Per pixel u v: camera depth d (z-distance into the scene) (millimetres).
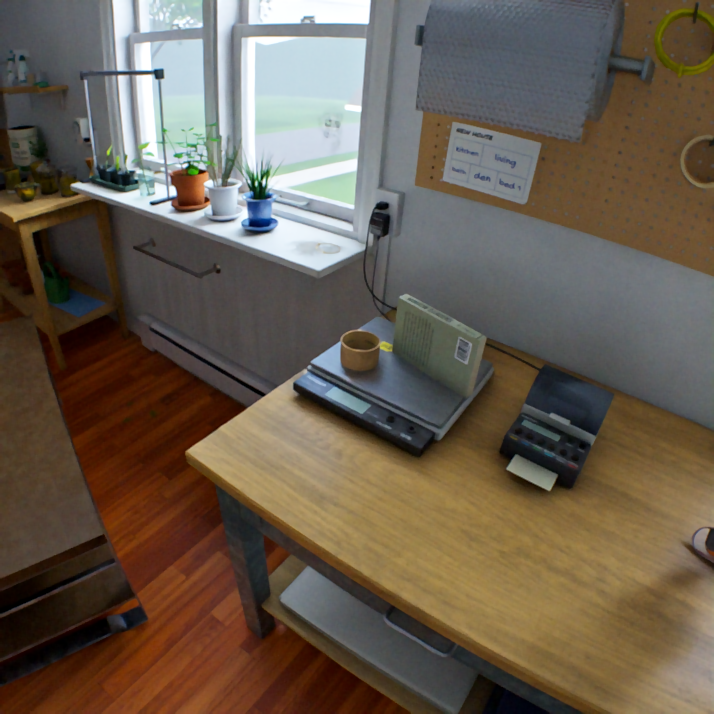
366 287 1400
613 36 643
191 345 2050
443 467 834
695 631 571
